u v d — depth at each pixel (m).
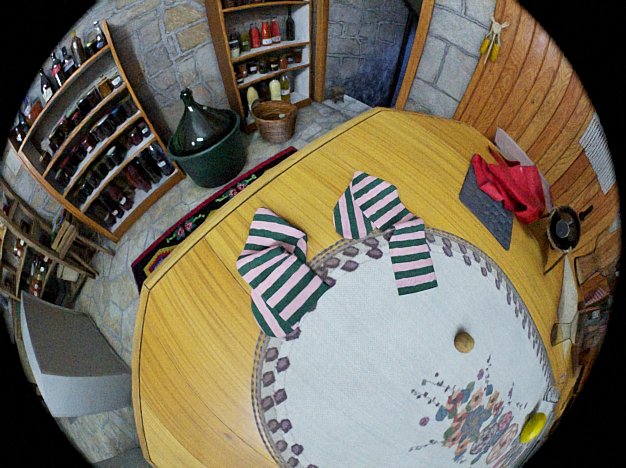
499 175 0.269
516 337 0.172
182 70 0.811
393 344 0.197
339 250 0.247
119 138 0.753
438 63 0.667
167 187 1.217
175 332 0.200
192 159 0.919
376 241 0.252
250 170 1.287
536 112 0.331
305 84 1.476
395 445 0.132
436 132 0.372
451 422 0.133
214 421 0.151
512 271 0.226
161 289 0.223
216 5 0.451
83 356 0.412
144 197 1.110
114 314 0.841
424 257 0.239
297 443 0.143
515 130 0.533
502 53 0.272
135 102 0.608
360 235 0.252
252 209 0.274
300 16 0.855
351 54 1.366
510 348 0.166
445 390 0.161
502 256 0.239
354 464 0.122
